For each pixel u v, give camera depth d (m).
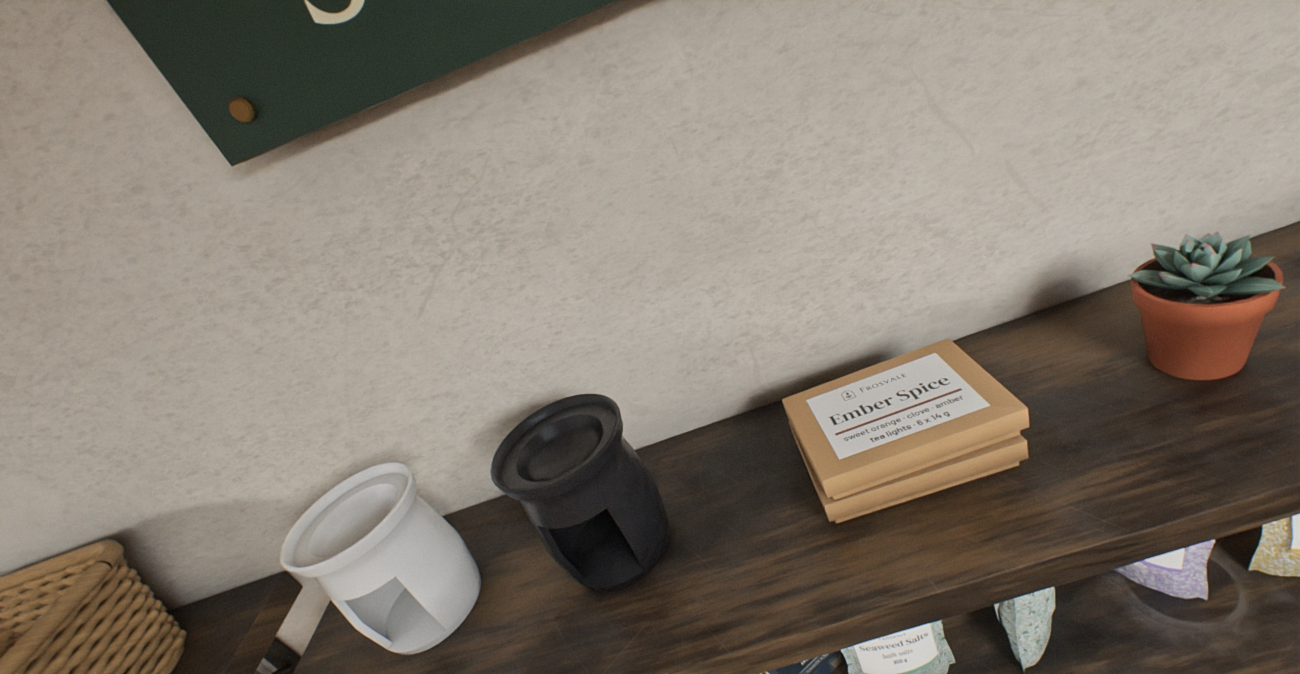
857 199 0.445
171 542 0.554
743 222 0.446
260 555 0.571
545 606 0.425
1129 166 0.449
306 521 0.427
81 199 0.401
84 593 0.453
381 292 0.450
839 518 0.387
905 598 0.336
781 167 0.428
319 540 0.415
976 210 0.457
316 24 0.333
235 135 0.357
